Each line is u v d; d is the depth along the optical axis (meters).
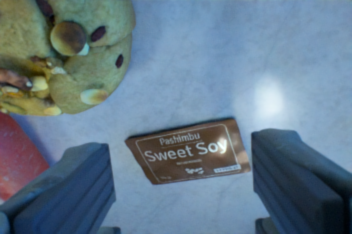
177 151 0.190
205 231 0.260
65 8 0.106
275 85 0.157
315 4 0.129
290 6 0.131
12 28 0.109
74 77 0.124
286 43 0.142
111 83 0.135
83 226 0.069
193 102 0.171
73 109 0.140
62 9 0.107
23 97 0.135
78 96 0.132
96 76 0.127
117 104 0.179
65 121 0.194
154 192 0.232
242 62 0.151
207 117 0.177
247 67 0.152
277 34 0.139
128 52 0.138
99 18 0.114
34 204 0.055
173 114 0.179
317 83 0.153
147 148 0.194
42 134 0.204
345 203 0.052
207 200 0.230
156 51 0.153
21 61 0.126
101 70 0.126
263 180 0.081
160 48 0.151
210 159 0.191
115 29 0.120
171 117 0.180
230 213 0.237
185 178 0.210
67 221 0.061
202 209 0.239
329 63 0.145
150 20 0.143
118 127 0.191
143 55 0.155
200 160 0.192
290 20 0.134
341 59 0.143
